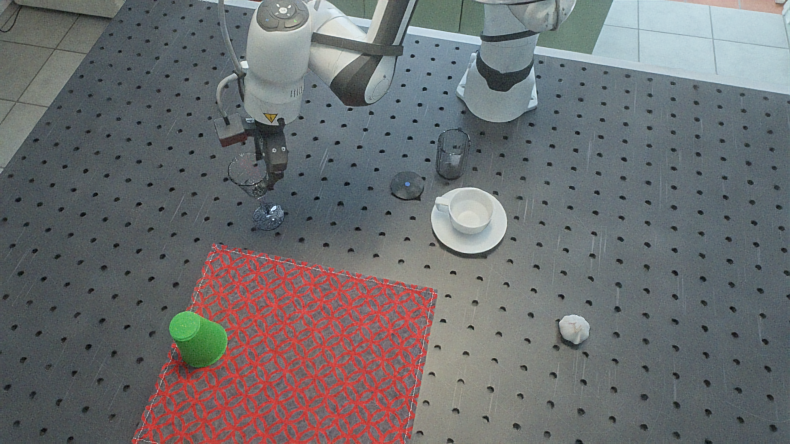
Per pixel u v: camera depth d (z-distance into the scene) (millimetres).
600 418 913
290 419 917
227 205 1136
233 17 1423
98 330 1006
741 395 927
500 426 910
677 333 983
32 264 1076
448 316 1007
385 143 1208
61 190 1162
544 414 918
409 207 1125
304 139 1218
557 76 1298
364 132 1225
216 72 1326
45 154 1211
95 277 1059
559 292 1026
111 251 1087
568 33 2148
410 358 965
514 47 1061
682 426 904
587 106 1250
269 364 964
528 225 1099
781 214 1100
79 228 1115
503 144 1201
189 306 1021
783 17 2555
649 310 1005
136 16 1432
